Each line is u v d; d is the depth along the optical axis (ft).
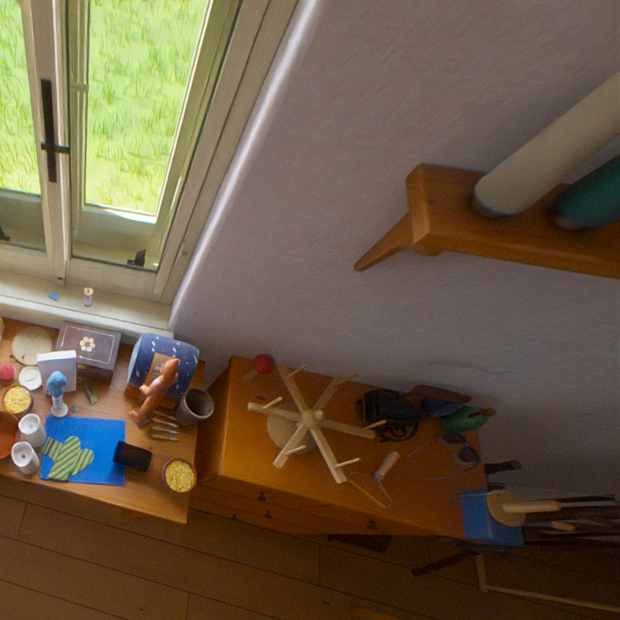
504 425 2.818
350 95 1.256
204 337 2.810
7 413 2.768
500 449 3.166
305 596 4.642
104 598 4.714
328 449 2.372
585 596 4.534
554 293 1.719
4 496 5.222
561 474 3.282
